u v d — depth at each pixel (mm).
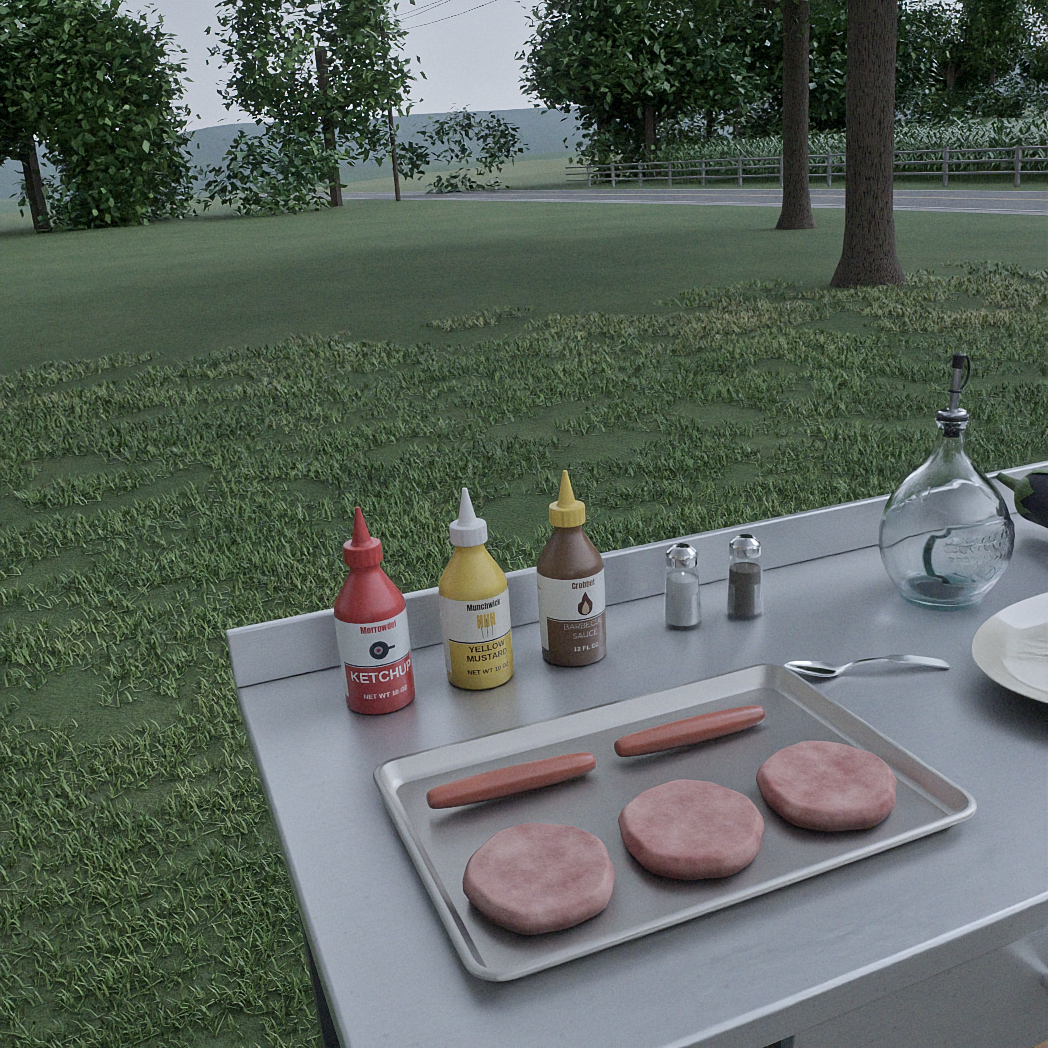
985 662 920
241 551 4017
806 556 1237
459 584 955
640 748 842
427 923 683
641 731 850
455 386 6832
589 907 666
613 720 908
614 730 899
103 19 46905
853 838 735
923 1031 675
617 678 992
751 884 696
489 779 800
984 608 1082
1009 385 5961
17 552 4227
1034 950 696
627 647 1053
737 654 1022
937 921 651
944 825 718
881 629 1053
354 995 625
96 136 45891
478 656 972
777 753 810
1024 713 880
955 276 10514
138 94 47236
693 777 822
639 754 845
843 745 814
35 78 45771
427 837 770
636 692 963
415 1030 596
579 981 625
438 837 769
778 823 758
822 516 1228
